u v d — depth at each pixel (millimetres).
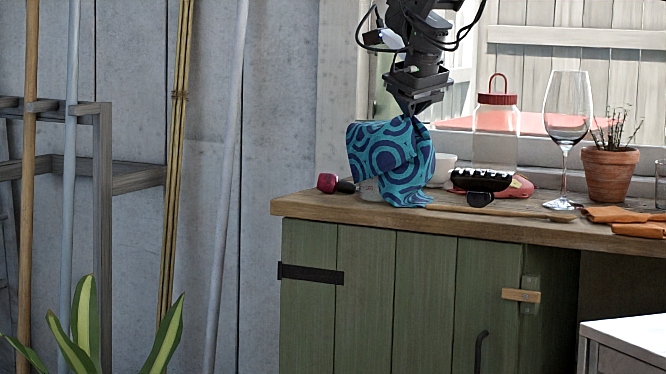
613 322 1620
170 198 2586
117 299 2782
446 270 1983
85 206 2787
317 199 2099
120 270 2769
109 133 2462
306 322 2102
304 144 2536
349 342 2073
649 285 2233
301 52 2512
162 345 2352
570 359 2278
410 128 2038
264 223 2599
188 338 2715
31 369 2913
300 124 2534
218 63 2596
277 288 2605
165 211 2592
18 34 2805
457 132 2423
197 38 2610
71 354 2113
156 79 2666
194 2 2602
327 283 2074
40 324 2884
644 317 1651
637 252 1840
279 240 2589
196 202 2662
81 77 2747
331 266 2069
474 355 1981
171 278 2600
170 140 2586
